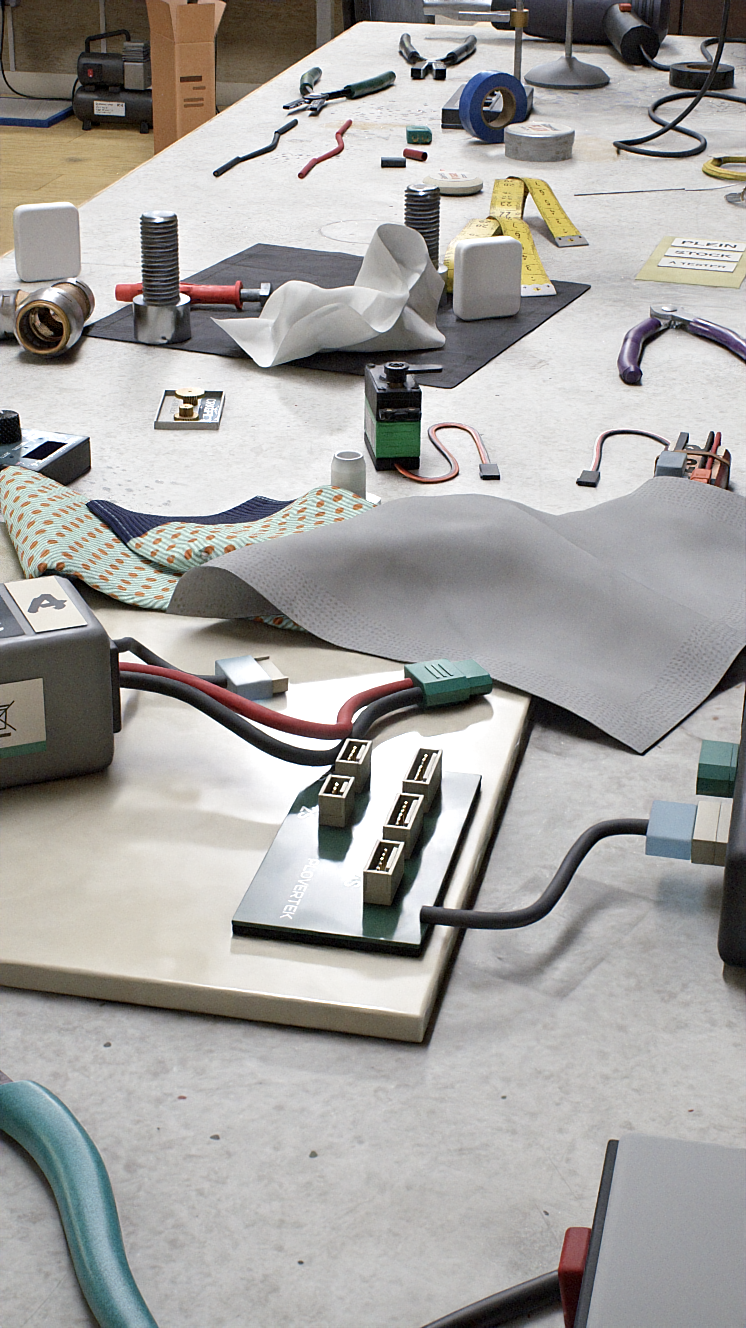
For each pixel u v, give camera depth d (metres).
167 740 0.672
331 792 0.623
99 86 5.913
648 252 1.292
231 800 0.636
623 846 0.632
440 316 1.149
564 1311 0.412
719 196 1.435
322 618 0.741
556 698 0.701
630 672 0.731
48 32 6.321
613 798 0.659
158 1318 0.448
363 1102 0.517
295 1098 0.518
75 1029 0.543
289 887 0.582
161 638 0.743
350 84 1.747
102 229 1.327
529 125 1.553
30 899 0.583
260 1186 0.488
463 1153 0.499
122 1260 0.449
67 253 1.209
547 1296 0.450
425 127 1.591
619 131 1.638
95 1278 0.444
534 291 1.191
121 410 1.001
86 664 0.633
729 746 0.641
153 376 1.050
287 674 0.717
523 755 0.685
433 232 1.151
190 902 0.583
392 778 0.641
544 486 0.914
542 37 2.039
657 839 0.636
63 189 5.246
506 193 1.315
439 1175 0.492
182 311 1.094
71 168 5.470
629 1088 0.523
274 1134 0.505
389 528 0.761
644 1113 0.514
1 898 0.584
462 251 1.123
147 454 0.945
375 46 2.001
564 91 1.795
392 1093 0.520
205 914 0.578
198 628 0.751
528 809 0.652
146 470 0.926
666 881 0.614
